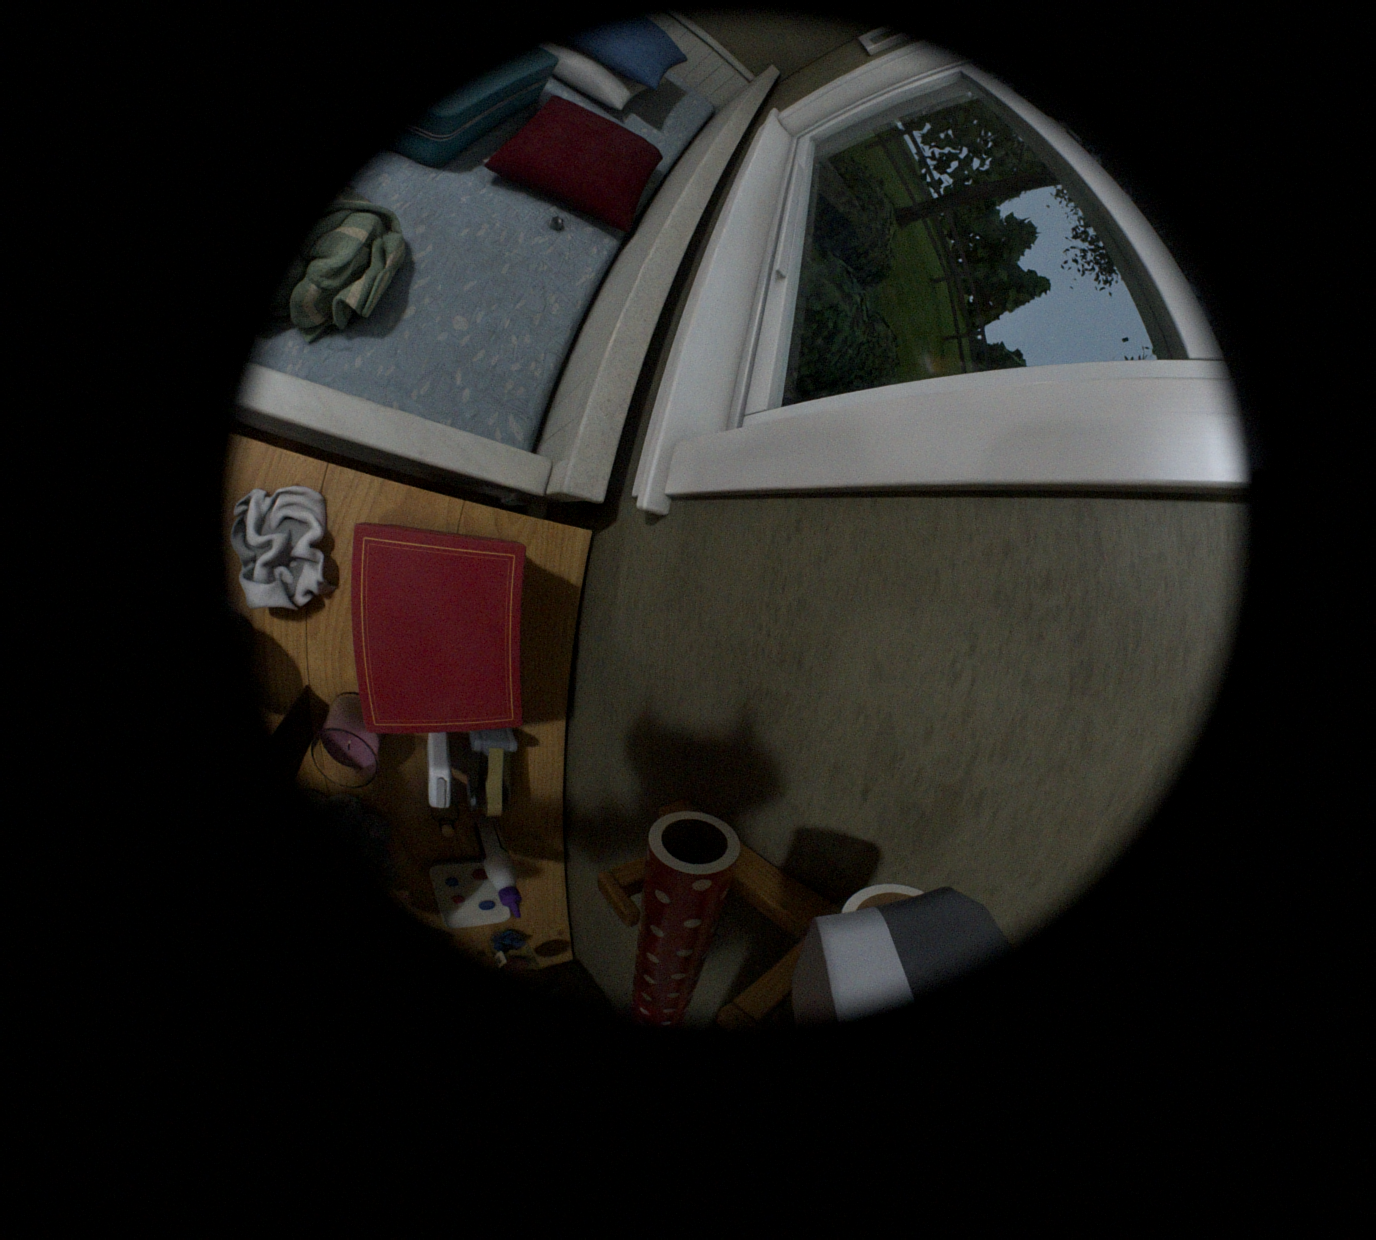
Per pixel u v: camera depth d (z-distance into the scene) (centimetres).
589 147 44.4
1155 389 7.6
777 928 14.1
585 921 31.4
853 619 18.7
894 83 31.0
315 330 23.3
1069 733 9.0
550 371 59.5
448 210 35.8
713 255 37.5
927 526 16.9
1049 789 8.5
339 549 21.5
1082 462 10.5
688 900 10.5
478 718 23.5
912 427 17.3
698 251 50.2
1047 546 12.1
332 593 20.5
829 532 21.2
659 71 43.5
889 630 17.0
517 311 52.3
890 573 17.8
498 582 26.2
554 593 41.8
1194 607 5.9
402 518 27.4
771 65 61.2
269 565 13.6
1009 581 13.2
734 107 60.6
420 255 35.0
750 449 26.2
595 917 29.6
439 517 30.8
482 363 49.1
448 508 31.6
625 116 57.5
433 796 19.2
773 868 16.1
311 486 18.7
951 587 15.2
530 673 38.6
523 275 51.5
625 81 45.3
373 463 60.2
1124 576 9.0
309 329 22.4
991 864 8.6
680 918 10.2
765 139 44.9
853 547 19.8
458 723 21.9
